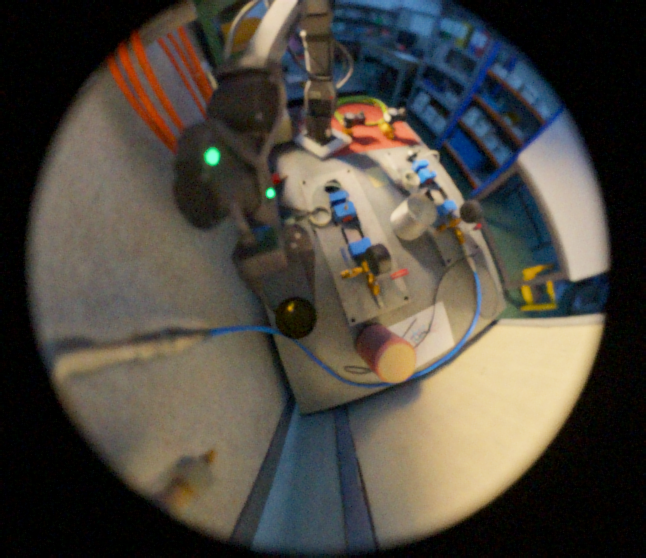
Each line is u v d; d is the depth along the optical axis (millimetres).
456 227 385
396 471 128
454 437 137
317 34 147
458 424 158
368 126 505
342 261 372
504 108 633
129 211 108
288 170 459
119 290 86
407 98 1587
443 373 325
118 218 94
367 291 354
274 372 350
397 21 812
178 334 92
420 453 143
